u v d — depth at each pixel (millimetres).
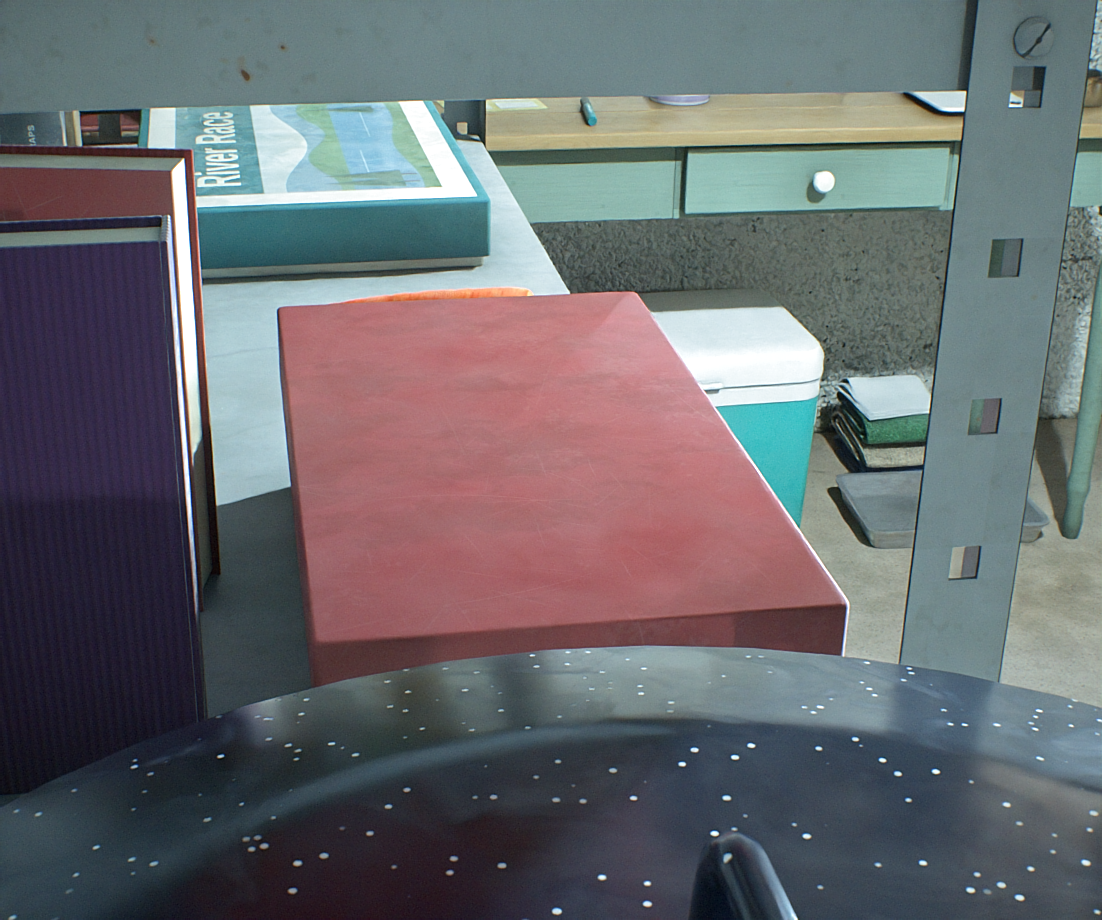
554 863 287
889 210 2773
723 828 297
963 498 537
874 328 3462
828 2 466
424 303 924
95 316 609
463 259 1312
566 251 3277
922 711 348
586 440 762
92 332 611
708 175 2671
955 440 527
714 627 625
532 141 2575
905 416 3278
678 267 3333
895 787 310
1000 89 482
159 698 678
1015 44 477
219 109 1545
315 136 1459
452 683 366
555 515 693
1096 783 316
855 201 2735
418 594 631
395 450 748
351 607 621
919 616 552
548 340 876
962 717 347
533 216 2666
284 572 863
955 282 505
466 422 778
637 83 466
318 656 600
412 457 742
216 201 1273
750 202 2703
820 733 328
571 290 3314
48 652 661
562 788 308
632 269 3320
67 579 650
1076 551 3075
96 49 436
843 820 300
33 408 619
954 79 482
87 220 626
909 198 2750
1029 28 473
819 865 287
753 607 628
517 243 1373
